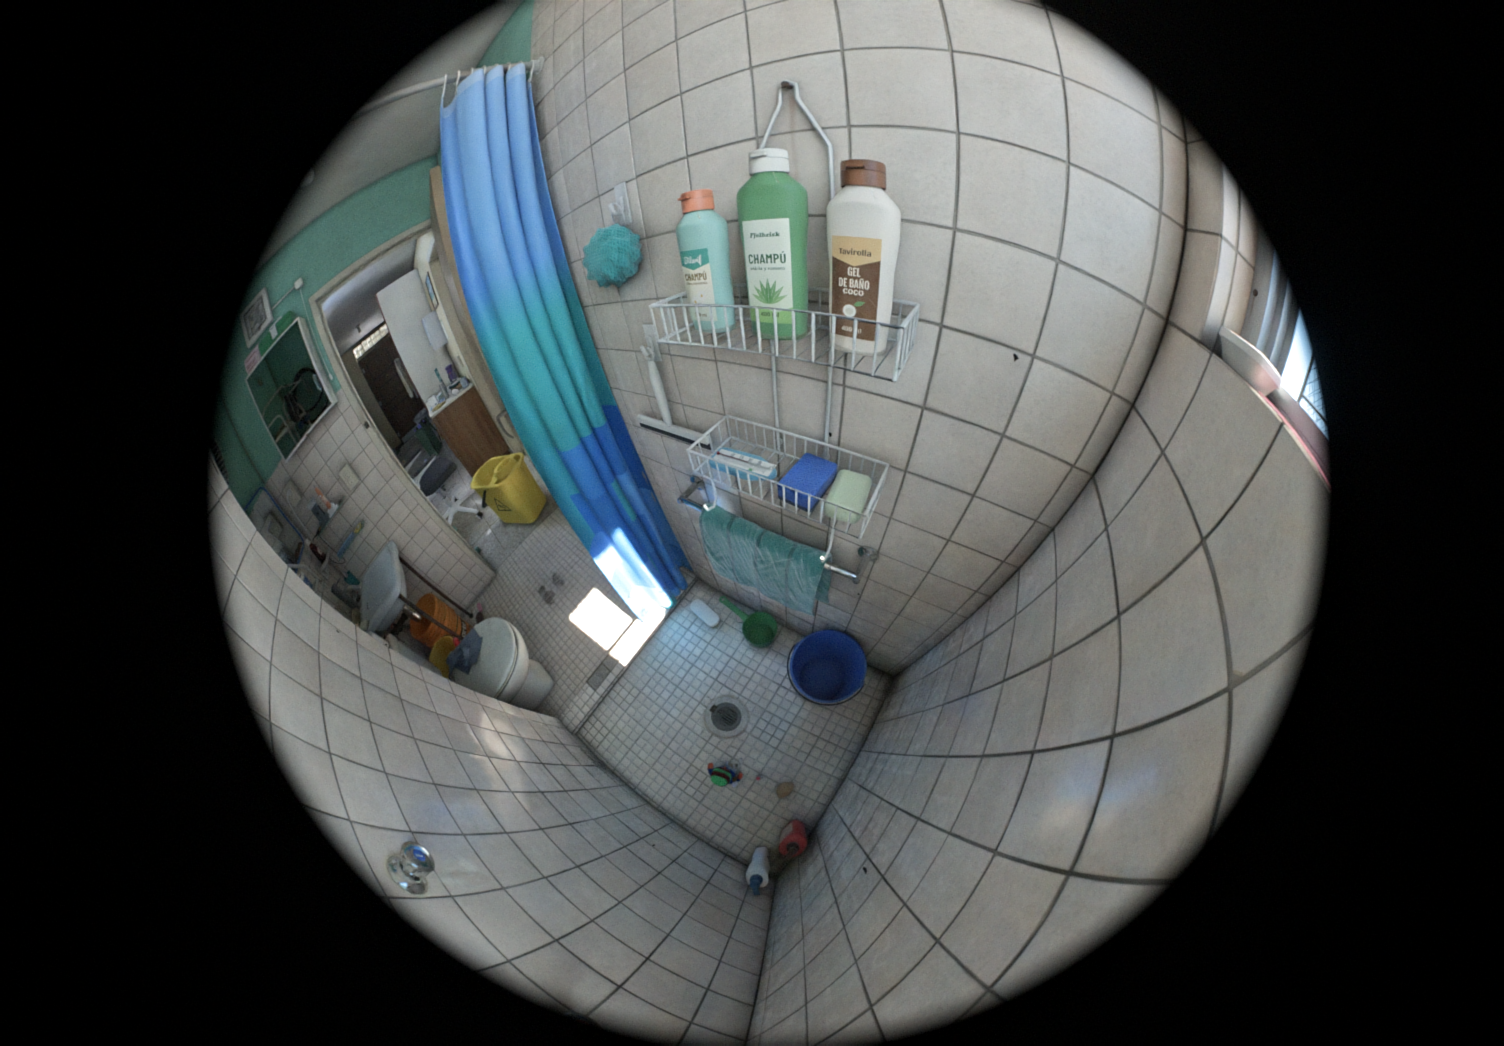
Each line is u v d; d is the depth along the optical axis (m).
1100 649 0.165
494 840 0.168
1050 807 0.101
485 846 0.139
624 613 1.452
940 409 0.367
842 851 0.388
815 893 0.298
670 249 0.391
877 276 0.230
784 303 0.297
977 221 0.195
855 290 0.248
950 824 0.206
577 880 0.205
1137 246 0.093
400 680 0.297
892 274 0.233
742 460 0.537
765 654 1.181
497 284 0.365
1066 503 0.325
